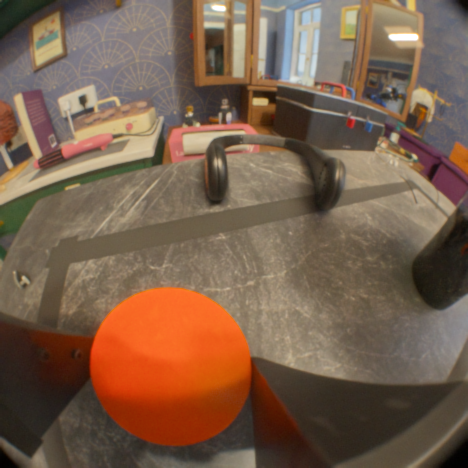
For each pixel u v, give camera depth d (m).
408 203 0.207
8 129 0.295
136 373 0.062
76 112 0.532
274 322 0.106
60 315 0.096
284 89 0.452
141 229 0.163
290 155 0.288
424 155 0.594
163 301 0.091
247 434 0.057
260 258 0.143
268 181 0.224
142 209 0.185
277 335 0.100
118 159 0.375
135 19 0.347
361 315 0.103
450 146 0.580
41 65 0.299
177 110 0.681
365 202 0.200
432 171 0.645
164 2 0.323
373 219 0.177
